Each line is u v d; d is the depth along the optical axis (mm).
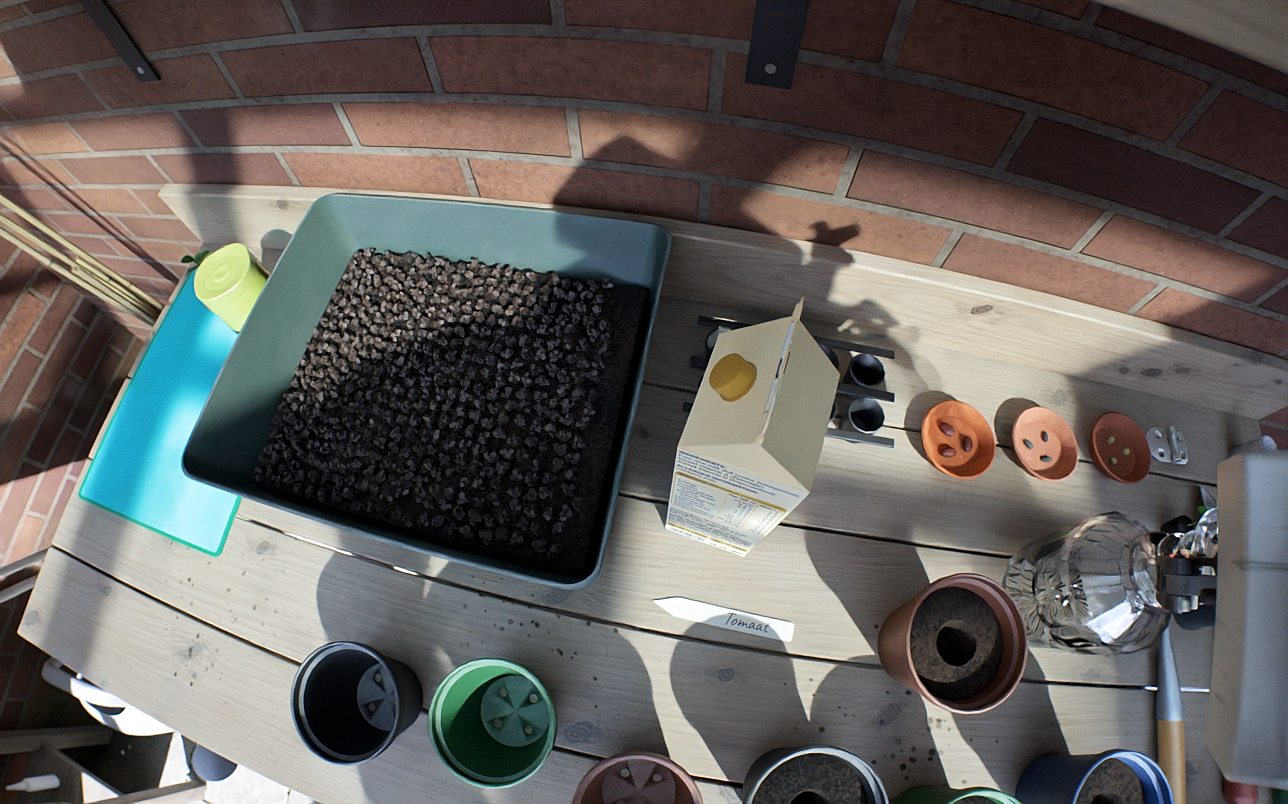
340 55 386
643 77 370
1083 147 317
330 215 520
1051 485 472
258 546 478
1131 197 337
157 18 358
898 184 401
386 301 519
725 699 415
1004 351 515
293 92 427
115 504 493
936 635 362
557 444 448
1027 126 320
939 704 325
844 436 467
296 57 391
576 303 504
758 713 408
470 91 406
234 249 463
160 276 830
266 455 464
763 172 426
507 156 467
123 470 510
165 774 1061
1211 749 114
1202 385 464
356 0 339
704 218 490
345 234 544
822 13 296
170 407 541
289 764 394
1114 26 240
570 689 423
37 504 948
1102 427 490
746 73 343
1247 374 426
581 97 396
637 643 437
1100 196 347
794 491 281
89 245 772
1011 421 503
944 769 377
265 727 407
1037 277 443
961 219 413
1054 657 406
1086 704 385
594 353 494
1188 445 479
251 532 484
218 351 570
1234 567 117
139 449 521
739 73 350
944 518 467
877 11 285
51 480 981
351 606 454
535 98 404
